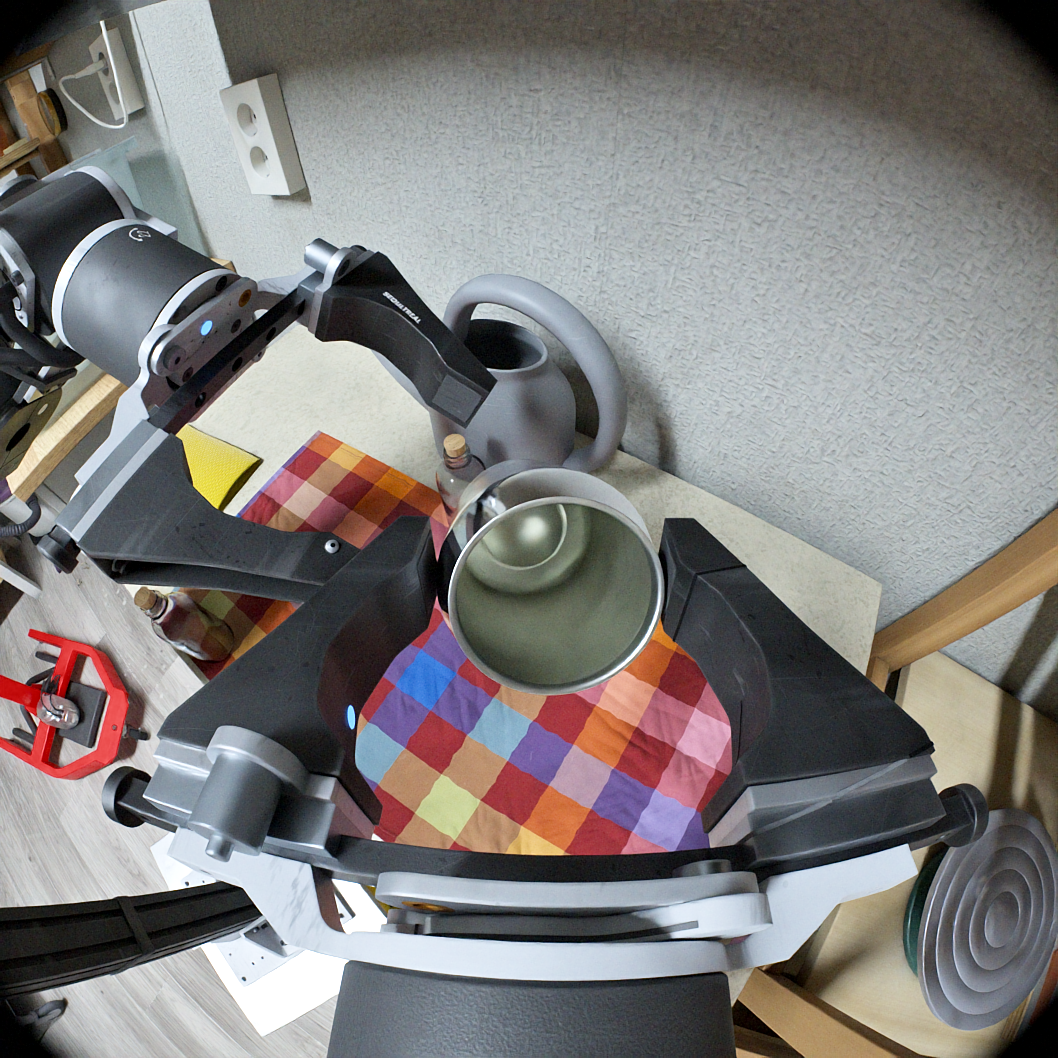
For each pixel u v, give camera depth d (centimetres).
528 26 18.8
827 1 10.8
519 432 34.1
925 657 36.9
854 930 24.7
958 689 34.7
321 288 15.5
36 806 86.1
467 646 11.6
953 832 5.6
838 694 7.5
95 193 10.4
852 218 19.3
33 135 45.3
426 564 12.6
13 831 79.7
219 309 12.1
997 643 32.8
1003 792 28.3
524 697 32.3
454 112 26.2
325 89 27.9
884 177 16.4
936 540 31.0
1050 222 11.6
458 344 17.6
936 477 27.4
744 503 42.4
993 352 18.8
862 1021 19.9
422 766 29.7
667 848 26.4
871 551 36.6
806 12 11.8
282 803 6.4
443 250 38.1
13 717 100.3
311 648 8.9
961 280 17.5
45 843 80.6
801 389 30.1
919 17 8.9
